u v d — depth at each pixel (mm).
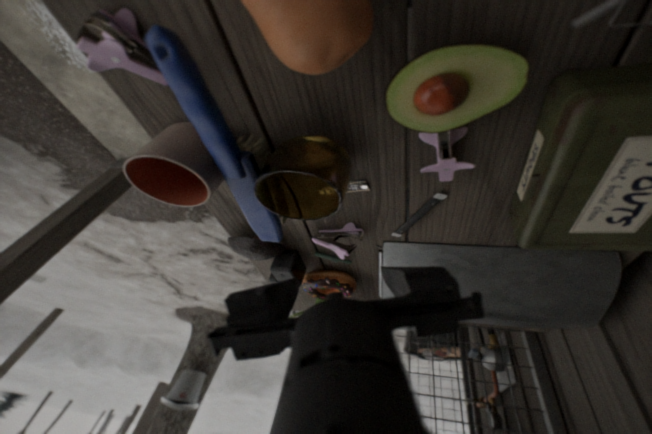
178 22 242
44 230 1137
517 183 324
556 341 670
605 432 503
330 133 308
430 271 208
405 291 221
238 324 213
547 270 425
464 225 394
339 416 101
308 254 520
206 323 3550
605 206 260
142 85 295
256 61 258
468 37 220
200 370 3260
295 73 262
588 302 442
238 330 210
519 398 864
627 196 248
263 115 302
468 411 1434
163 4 233
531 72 233
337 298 190
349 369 124
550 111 235
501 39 218
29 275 1073
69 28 260
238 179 300
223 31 248
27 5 972
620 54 219
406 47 233
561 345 649
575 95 203
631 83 195
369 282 573
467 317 194
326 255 500
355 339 146
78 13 248
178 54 195
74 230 1216
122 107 1251
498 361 975
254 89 280
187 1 229
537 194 266
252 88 280
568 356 620
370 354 136
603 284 420
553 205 268
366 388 114
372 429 97
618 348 474
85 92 1217
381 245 463
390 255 462
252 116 305
